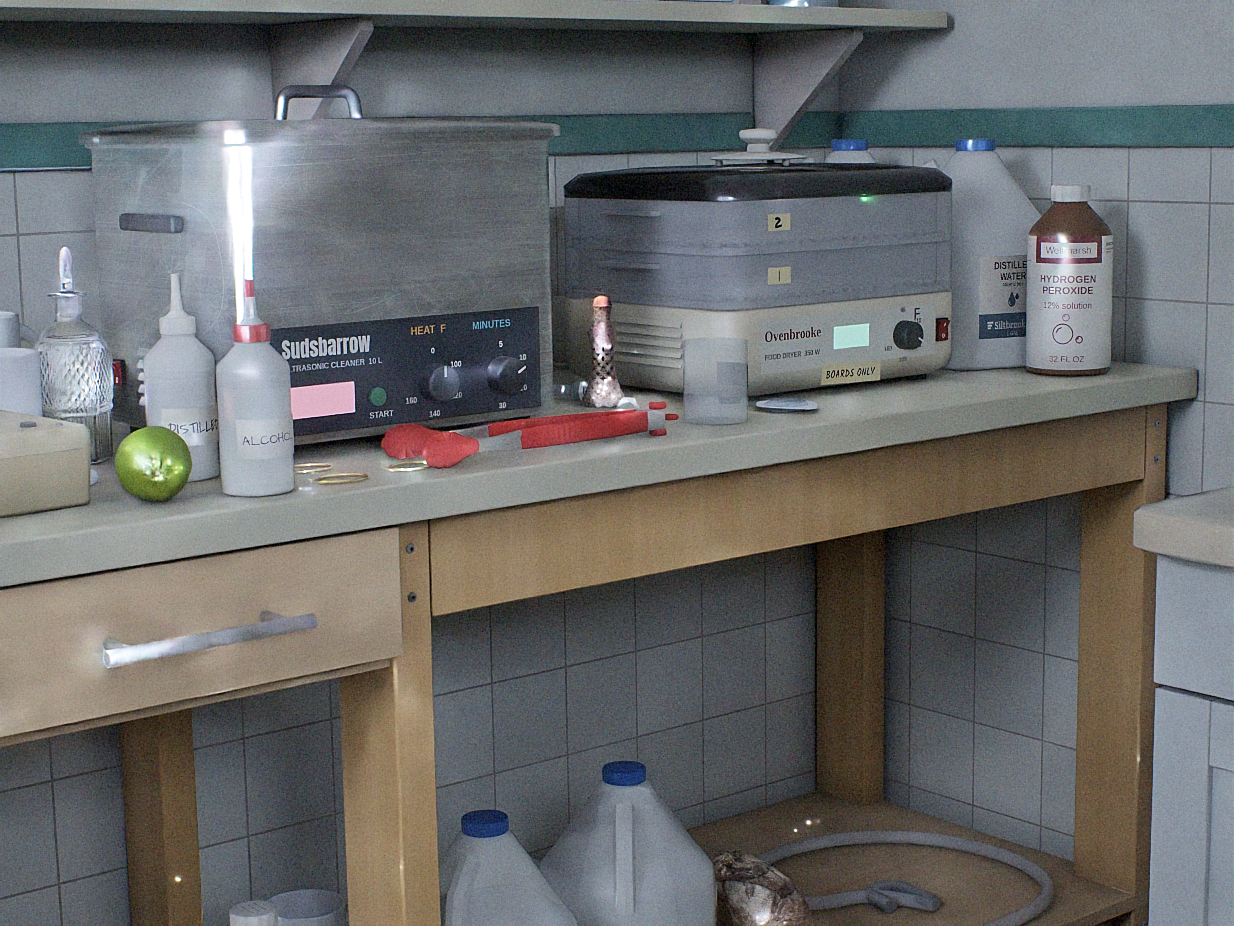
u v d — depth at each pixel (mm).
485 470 1687
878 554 2658
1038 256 2228
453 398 1835
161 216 1753
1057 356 2228
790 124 2525
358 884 1769
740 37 2539
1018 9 2418
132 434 1552
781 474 1937
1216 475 2282
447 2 2023
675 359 2069
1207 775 1706
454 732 2383
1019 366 2314
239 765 2207
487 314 1848
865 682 2670
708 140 2512
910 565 2653
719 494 1890
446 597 1709
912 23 2436
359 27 1999
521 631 2428
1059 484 2199
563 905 1915
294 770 2252
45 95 1987
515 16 2076
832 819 2646
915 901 2350
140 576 1510
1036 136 2407
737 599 2643
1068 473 2206
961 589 2591
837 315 2099
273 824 2242
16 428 1539
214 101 2101
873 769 2699
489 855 1886
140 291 1821
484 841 1891
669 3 2200
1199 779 1712
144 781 2070
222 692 1590
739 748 2676
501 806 2439
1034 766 2532
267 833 2239
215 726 2183
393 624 1656
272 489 1584
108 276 1867
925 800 2680
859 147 2473
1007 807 2573
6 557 1430
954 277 2278
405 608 1685
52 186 2001
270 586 1580
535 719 2456
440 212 1805
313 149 1718
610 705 2528
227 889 2215
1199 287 2271
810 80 2481
